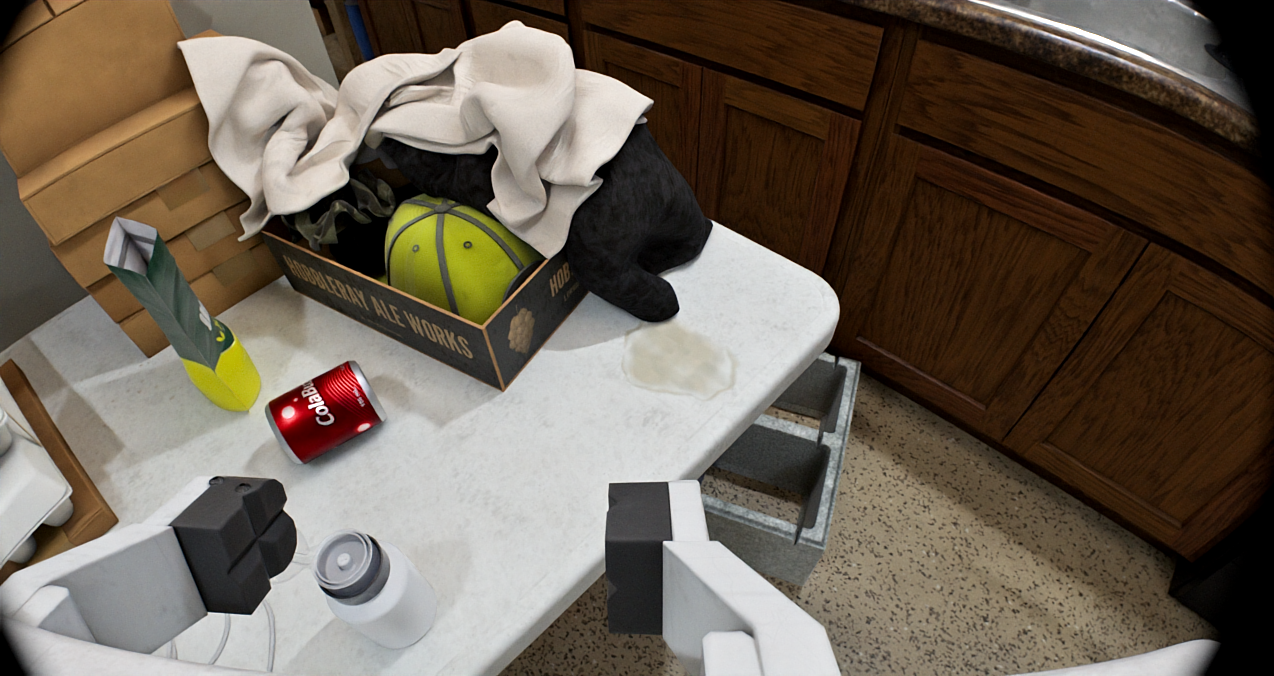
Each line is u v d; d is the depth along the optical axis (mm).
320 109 606
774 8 987
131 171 529
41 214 481
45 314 763
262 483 95
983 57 814
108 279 570
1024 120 807
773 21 1004
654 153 589
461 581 461
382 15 1986
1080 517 1182
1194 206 693
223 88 546
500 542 481
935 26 808
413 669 417
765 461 1250
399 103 578
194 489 93
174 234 595
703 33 1122
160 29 527
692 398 567
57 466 515
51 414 595
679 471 517
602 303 661
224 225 634
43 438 538
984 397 1155
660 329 629
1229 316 723
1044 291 941
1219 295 722
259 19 797
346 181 591
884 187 1044
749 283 669
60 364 647
